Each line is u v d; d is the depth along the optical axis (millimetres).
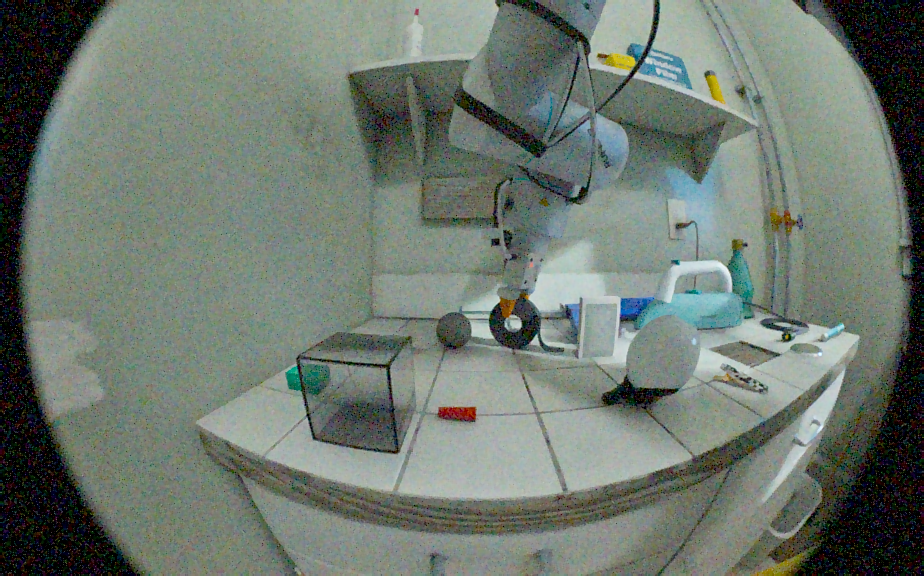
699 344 194
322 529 169
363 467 161
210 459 151
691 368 188
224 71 167
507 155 295
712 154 551
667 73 541
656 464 139
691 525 154
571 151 278
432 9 652
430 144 673
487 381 324
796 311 626
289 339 339
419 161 665
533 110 254
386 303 673
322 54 350
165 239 142
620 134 280
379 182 682
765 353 267
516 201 400
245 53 187
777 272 572
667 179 647
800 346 208
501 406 262
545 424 222
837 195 342
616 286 648
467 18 650
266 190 287
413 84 507
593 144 225
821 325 471
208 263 198
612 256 665
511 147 280
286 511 170
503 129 257
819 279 509
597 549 158
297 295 366
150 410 100
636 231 659
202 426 149
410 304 670
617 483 133
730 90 608
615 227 661
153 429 96
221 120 188
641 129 644
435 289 666
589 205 662
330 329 463
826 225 446
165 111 111
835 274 398
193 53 115
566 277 652
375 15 522
